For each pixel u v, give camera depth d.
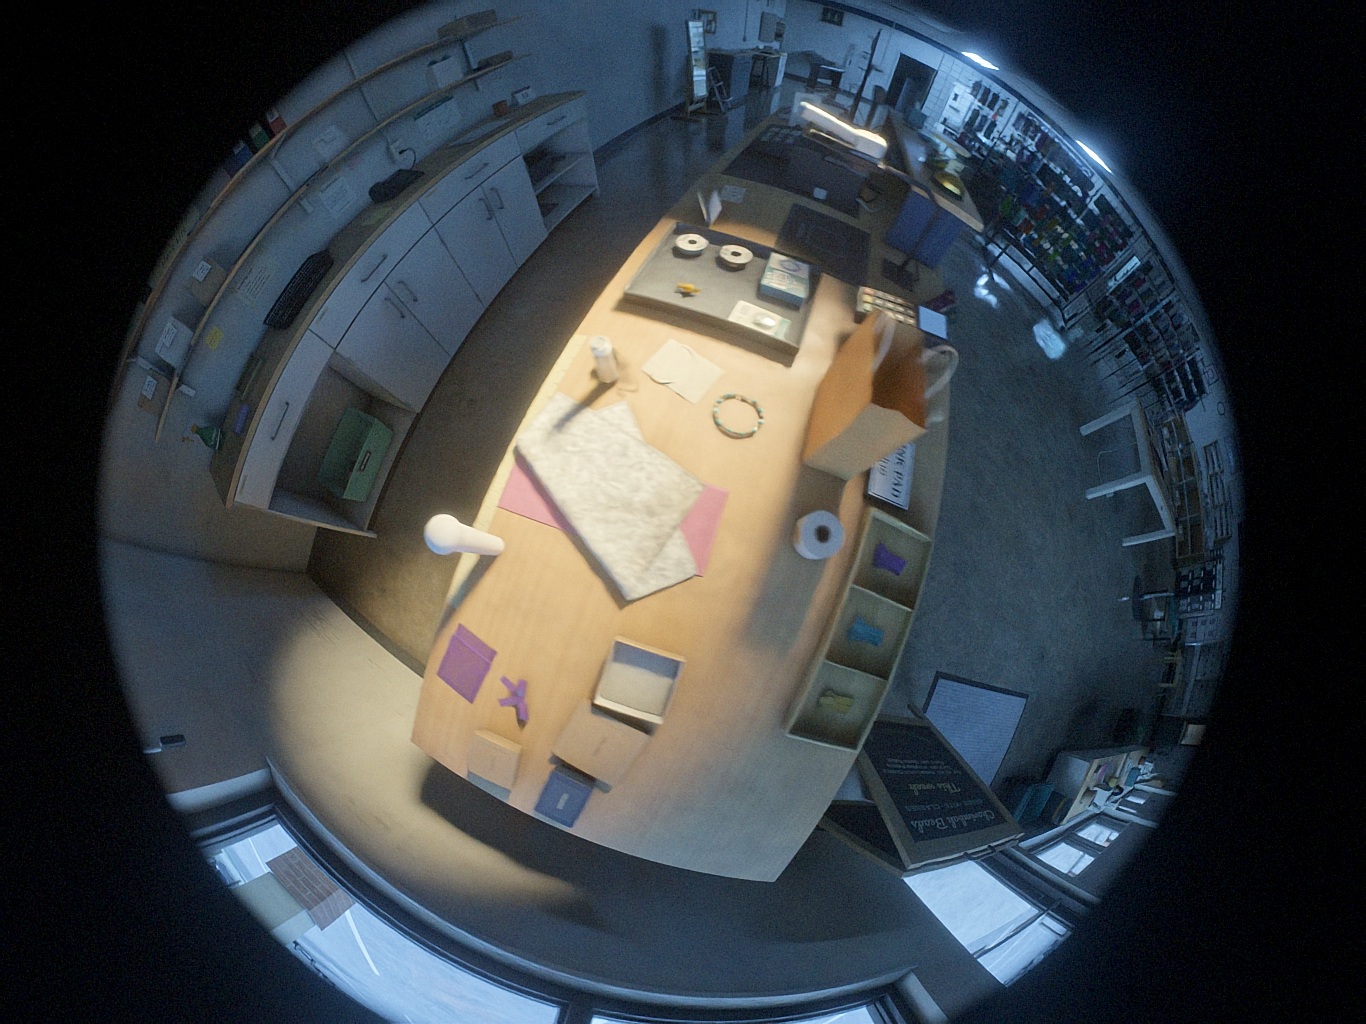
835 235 0.567
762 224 0.569
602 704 0.401
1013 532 1.376
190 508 0.438
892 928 0.393
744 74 1.834
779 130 0.630
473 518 1.397
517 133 0.849
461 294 1.270
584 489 0.462
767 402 0.493
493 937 0.276
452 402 1.492
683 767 0.410
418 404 1.356
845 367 0.381
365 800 0.448
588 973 0.259
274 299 0.569
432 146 0.760
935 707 1.234
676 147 1.934
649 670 0.426
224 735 0.208
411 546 1.376
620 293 0.530
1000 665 1.257
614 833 0.388
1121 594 1.267
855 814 0.879
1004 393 1.523
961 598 1.326
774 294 0.516
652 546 0.451
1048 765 1.066
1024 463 1.444
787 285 0.502
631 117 1.783
